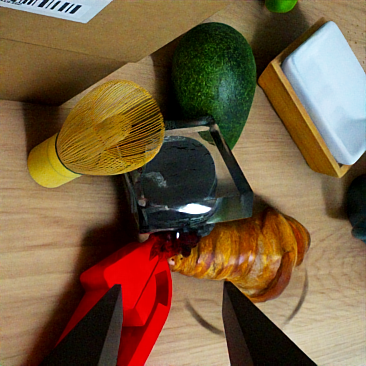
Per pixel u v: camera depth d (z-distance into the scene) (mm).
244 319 139
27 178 464
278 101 616
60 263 466
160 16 358
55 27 360
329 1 721
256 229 525
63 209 476
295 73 589
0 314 433
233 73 509
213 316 539
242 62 513
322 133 609
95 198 494
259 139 613
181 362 511
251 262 520
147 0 339
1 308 435
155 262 473
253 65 525
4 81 431
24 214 457
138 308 457
